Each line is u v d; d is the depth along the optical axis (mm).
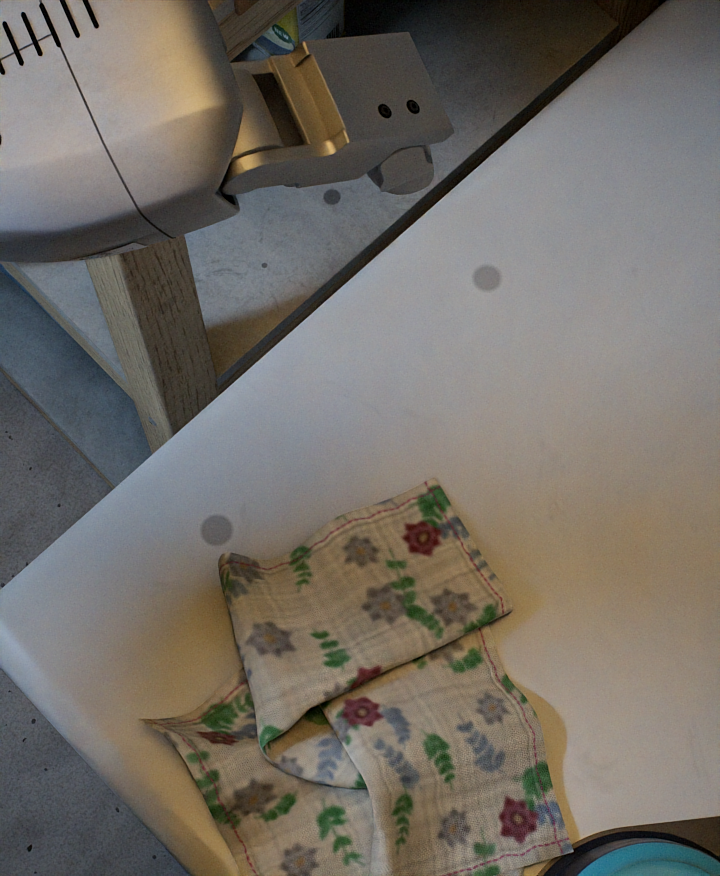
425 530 842
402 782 779
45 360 1650
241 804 799
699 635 834
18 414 1763
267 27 878
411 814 780
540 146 899
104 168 433
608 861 757
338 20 1213
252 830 808
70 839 1655
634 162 896
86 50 435
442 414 863
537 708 826
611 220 888
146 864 1648
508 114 1223
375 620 813
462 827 795
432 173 503
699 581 840
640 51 912
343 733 789
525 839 801
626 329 873
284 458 858
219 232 1203
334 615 819
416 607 818
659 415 862
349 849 806
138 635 837
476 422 862
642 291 878
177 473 857
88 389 1642
